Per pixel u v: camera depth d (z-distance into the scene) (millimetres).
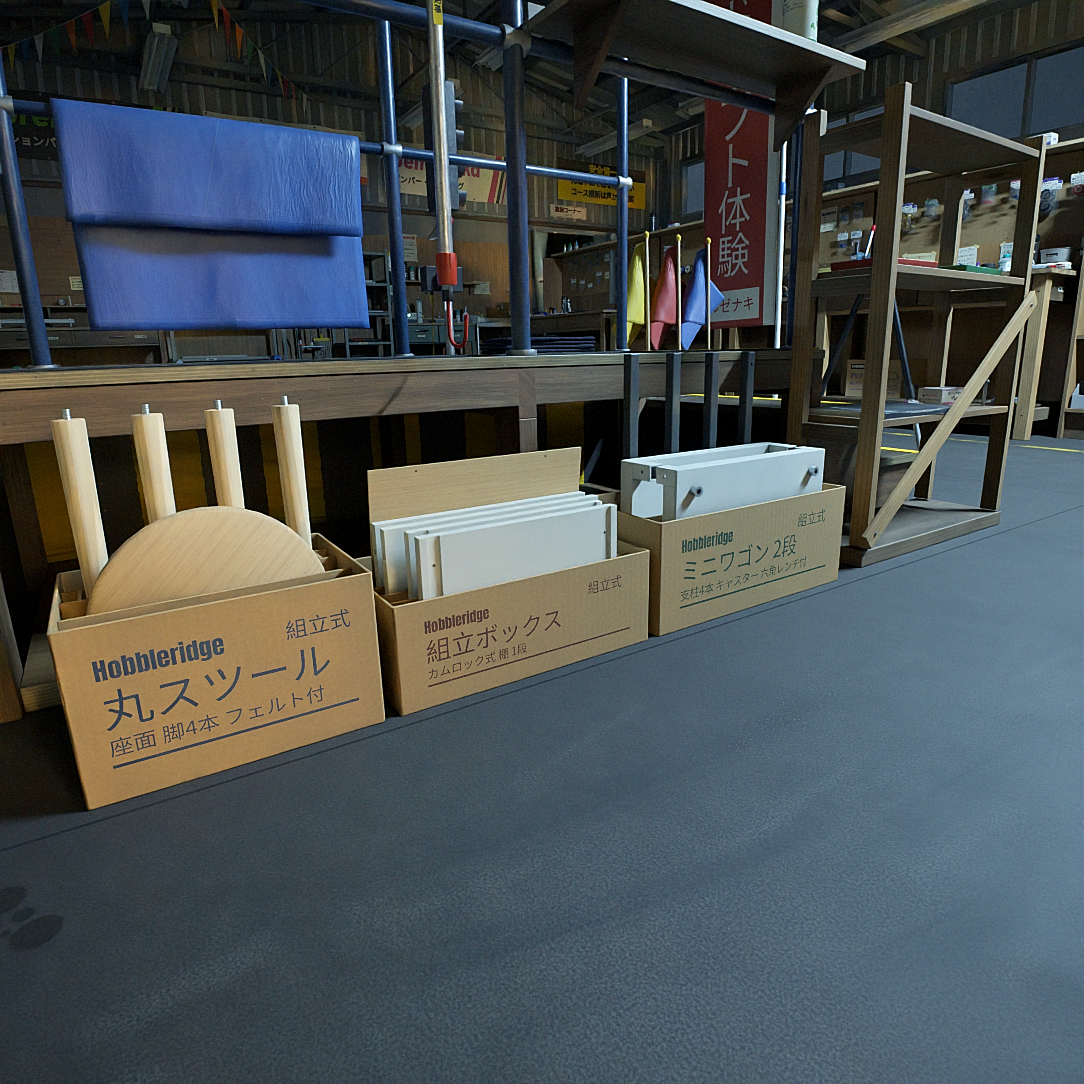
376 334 7966
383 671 913
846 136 1313
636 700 908
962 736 800
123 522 1544
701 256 2345
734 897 573
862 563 1426
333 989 495
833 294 1393
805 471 1261
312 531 1689
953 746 781
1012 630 1094
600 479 2271
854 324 4473
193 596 783
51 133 5982
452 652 902
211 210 1478
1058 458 2747
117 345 6174
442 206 1013
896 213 1260
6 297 6081
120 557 755
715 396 1308
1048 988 476
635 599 1064
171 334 6483
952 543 1588
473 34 1049
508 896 581
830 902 564
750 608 1220
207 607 724
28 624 1215
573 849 636
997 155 1498
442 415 1919
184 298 1530
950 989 480
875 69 6844
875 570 1410
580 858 624
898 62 6653
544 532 970
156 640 703
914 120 1267
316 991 494
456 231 8275
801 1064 432
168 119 1400
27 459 1421
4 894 585
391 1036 459
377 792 726
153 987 496
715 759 772
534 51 1112
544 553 977
